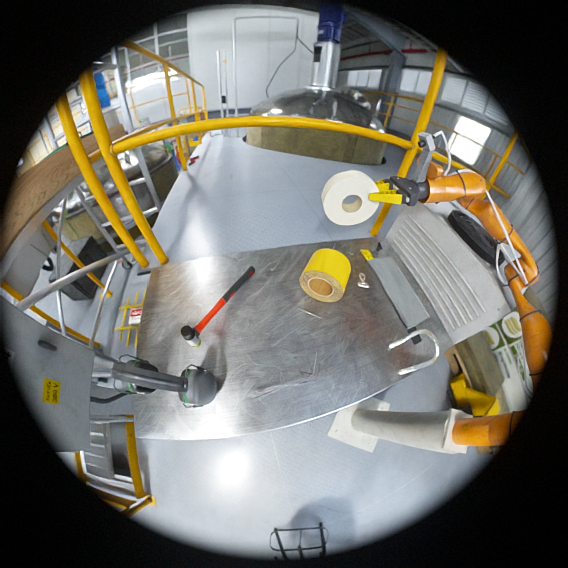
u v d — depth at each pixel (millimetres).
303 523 471
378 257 700
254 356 448
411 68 2278
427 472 573
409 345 467
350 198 1180
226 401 372
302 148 1786
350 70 4422
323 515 503
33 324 146
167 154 2046
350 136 1585
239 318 513
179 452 726
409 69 2362
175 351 437
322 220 971
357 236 903
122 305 1325
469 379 857
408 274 651
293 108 1534
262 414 359
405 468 640
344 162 1785
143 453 663
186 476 630
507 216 872
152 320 485
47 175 250
